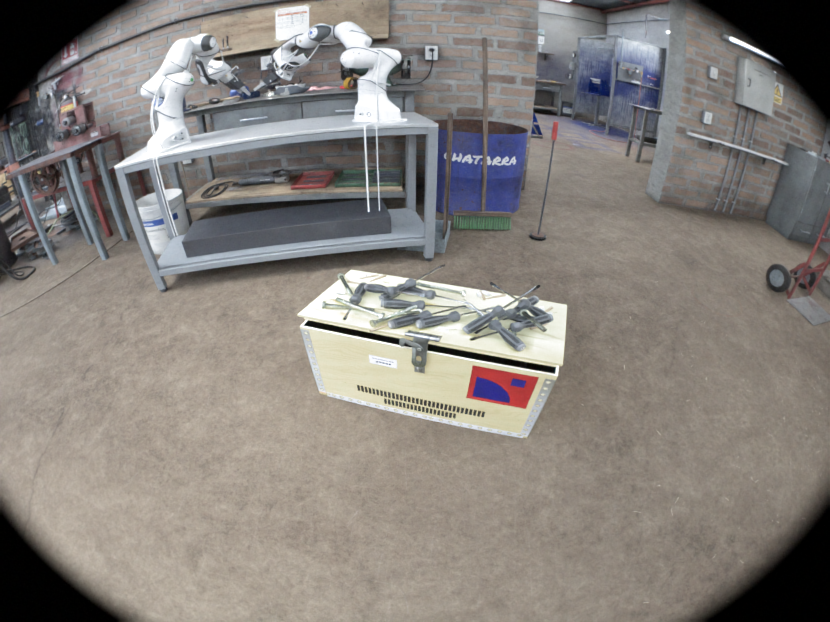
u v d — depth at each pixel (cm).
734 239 235.6
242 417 117.0
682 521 81.9
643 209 265.2
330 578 75.3
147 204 200.6
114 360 134.5
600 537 82.5
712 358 136.5
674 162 253.0
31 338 142.5
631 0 399.0
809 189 208.9
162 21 164.5
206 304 165.2
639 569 71.8
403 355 100.5
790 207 239.3
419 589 73.4
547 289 174.8
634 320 157.0
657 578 68.0
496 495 96.5
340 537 85.7
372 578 75.9
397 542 85.0
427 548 83.6
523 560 79.3
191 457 102.7
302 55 166.1
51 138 217.8
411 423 117.3
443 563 79.8
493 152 205.0
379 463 105.5
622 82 471.1
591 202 268.0
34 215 174.4
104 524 77.2
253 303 165.7
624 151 443.6
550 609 65.8
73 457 94.7
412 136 180.4
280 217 181.3
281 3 170.7
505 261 194.0
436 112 238.6
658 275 187.4
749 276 192.0
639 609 60.7
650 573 69.9
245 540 82.3
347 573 76.8
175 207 192.1
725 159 243.5
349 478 101.1
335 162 265.5
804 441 95.3
